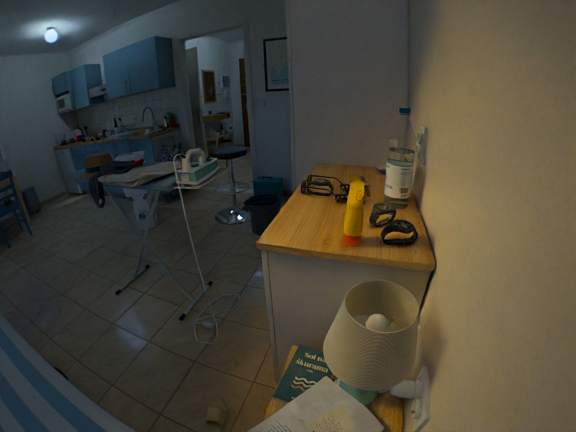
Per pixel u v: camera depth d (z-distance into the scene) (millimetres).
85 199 3573
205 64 4670
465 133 422
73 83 3192
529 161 218
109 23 2663
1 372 516
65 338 1243
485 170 337
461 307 371
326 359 502
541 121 191
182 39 2777
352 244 636
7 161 2769
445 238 516
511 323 219
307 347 733
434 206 632
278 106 2822
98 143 3158
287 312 767
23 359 586
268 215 2297
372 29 1026
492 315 265
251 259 2065
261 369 1179
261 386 1090
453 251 455
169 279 1840
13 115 2729
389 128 1206
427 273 573
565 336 132
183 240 2360
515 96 238
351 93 1192
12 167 2865
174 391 1041
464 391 280
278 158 3090
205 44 4533
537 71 186
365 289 544
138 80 2839
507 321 228
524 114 223
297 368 667
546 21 152
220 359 1231
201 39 4381
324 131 1316
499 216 286
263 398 1031
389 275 608
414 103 969
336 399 567
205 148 3833
